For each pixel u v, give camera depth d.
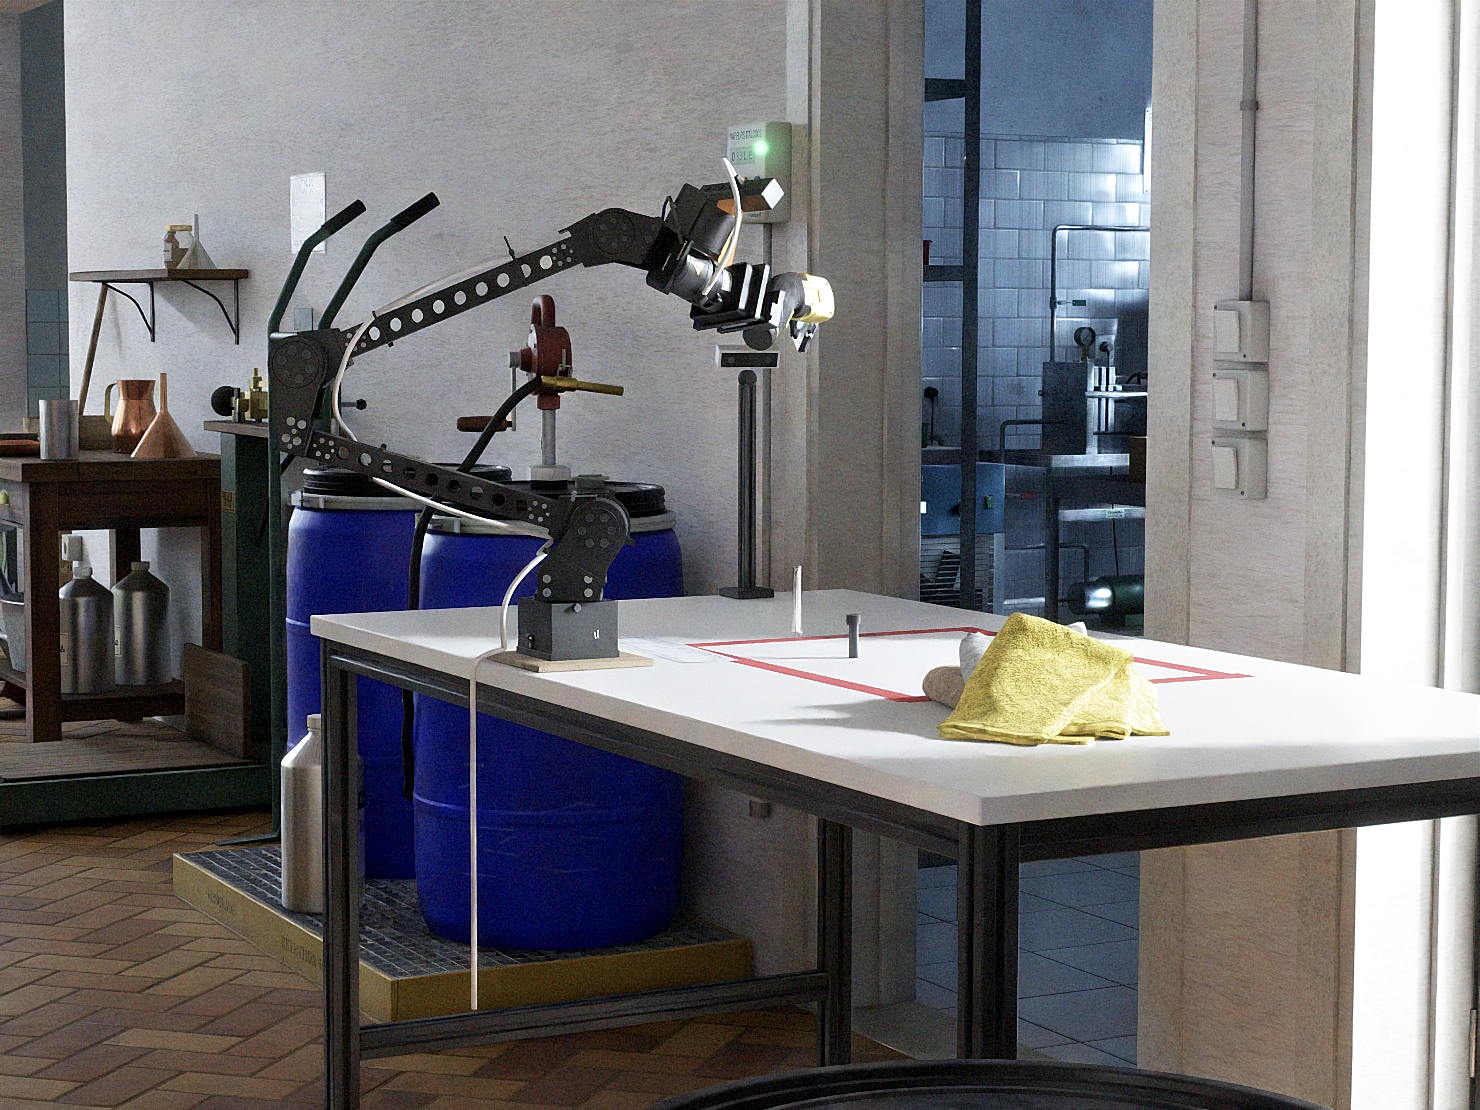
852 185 4.781
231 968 5.195
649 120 5.317
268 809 6.867
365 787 5.521
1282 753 2.637
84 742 7.103
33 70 11.190
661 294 5.298
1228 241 3.778
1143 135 9.814
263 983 5.074
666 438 5.300
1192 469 3.866
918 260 4.853
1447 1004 3.666
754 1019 4.825
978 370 9.572
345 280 6.063
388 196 6.541
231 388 7.338
